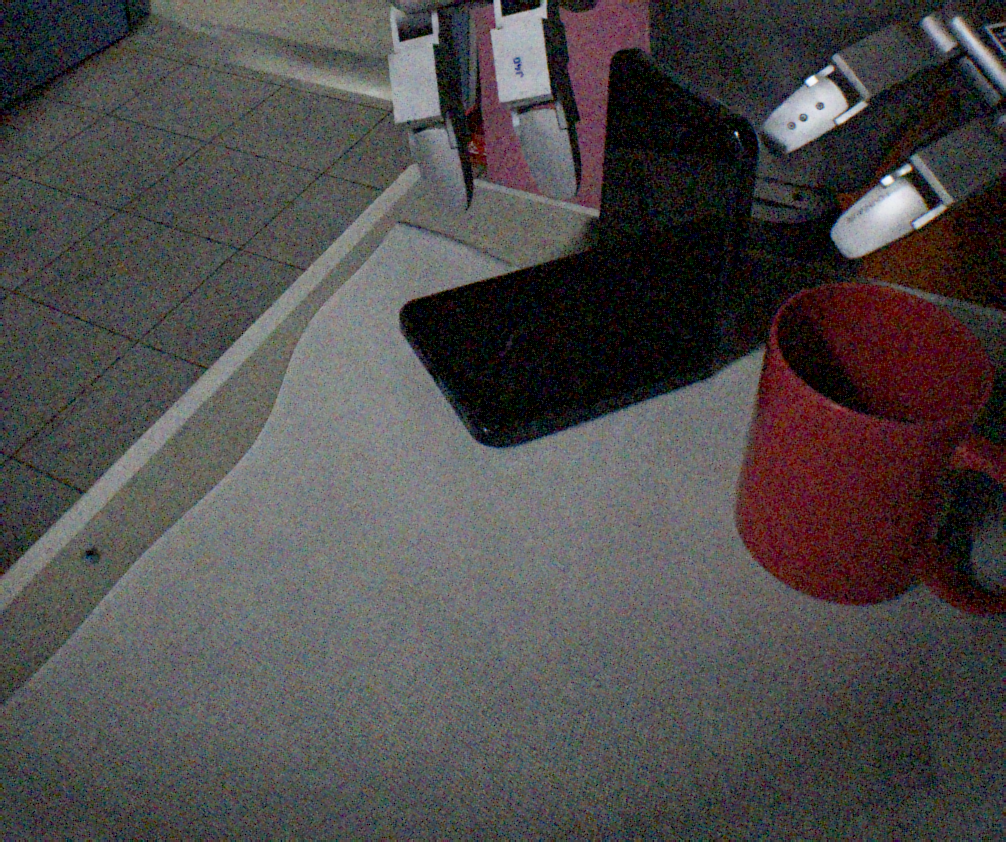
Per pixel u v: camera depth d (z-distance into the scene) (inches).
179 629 16.33
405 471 19.02
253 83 107.11
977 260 57.80
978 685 14.91
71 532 18.44
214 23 120.00
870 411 18.06
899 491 14.99
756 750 14.29
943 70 20.20
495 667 15.64
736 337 21.75
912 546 15.66
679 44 28.54
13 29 102.39
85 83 108.16
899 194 18.58
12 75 103.64
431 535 17.76
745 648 15.72
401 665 15.72
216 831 13.61
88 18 111.37
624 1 60.72
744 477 17.16
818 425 15.10
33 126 100.74
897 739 14.31
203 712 15.12
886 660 15.39
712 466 18.90
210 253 82.62
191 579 17.13
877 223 18.69
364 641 16.10
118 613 16.57
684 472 18.80
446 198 20.48
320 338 22.23
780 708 14.80
